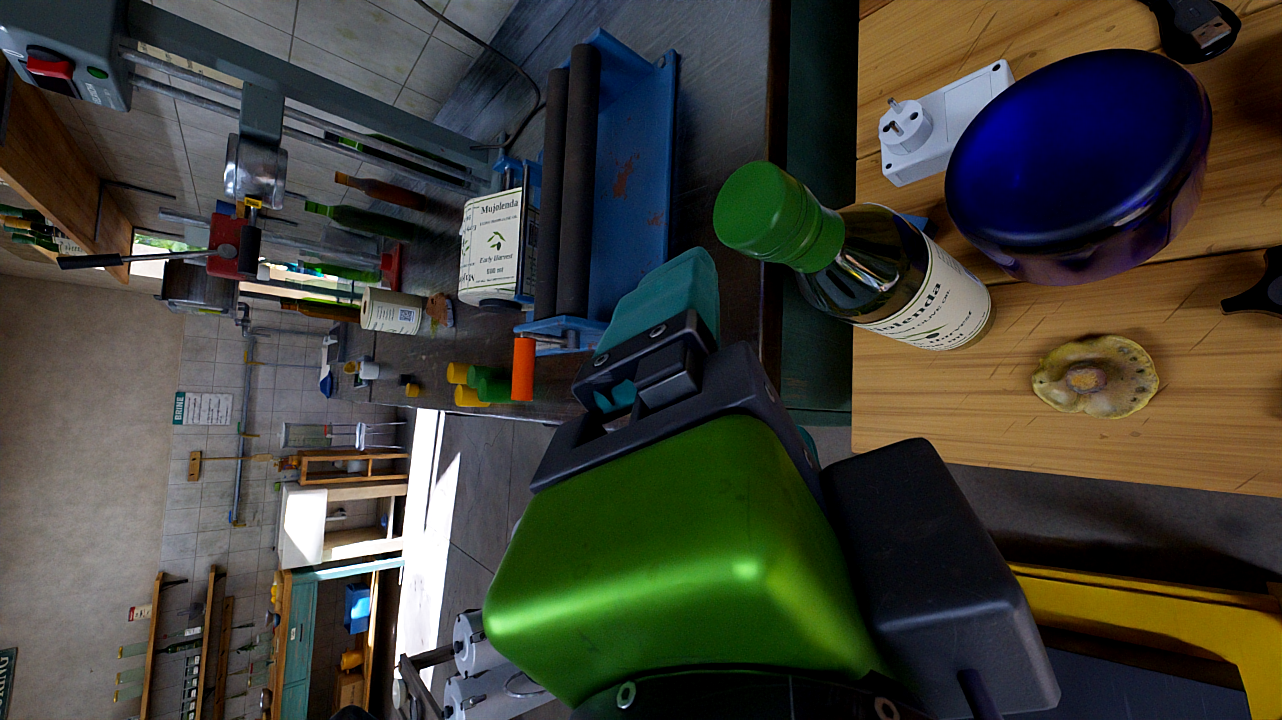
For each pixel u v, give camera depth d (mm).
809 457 94
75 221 1389
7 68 946
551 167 555
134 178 1566
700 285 121
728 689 56
